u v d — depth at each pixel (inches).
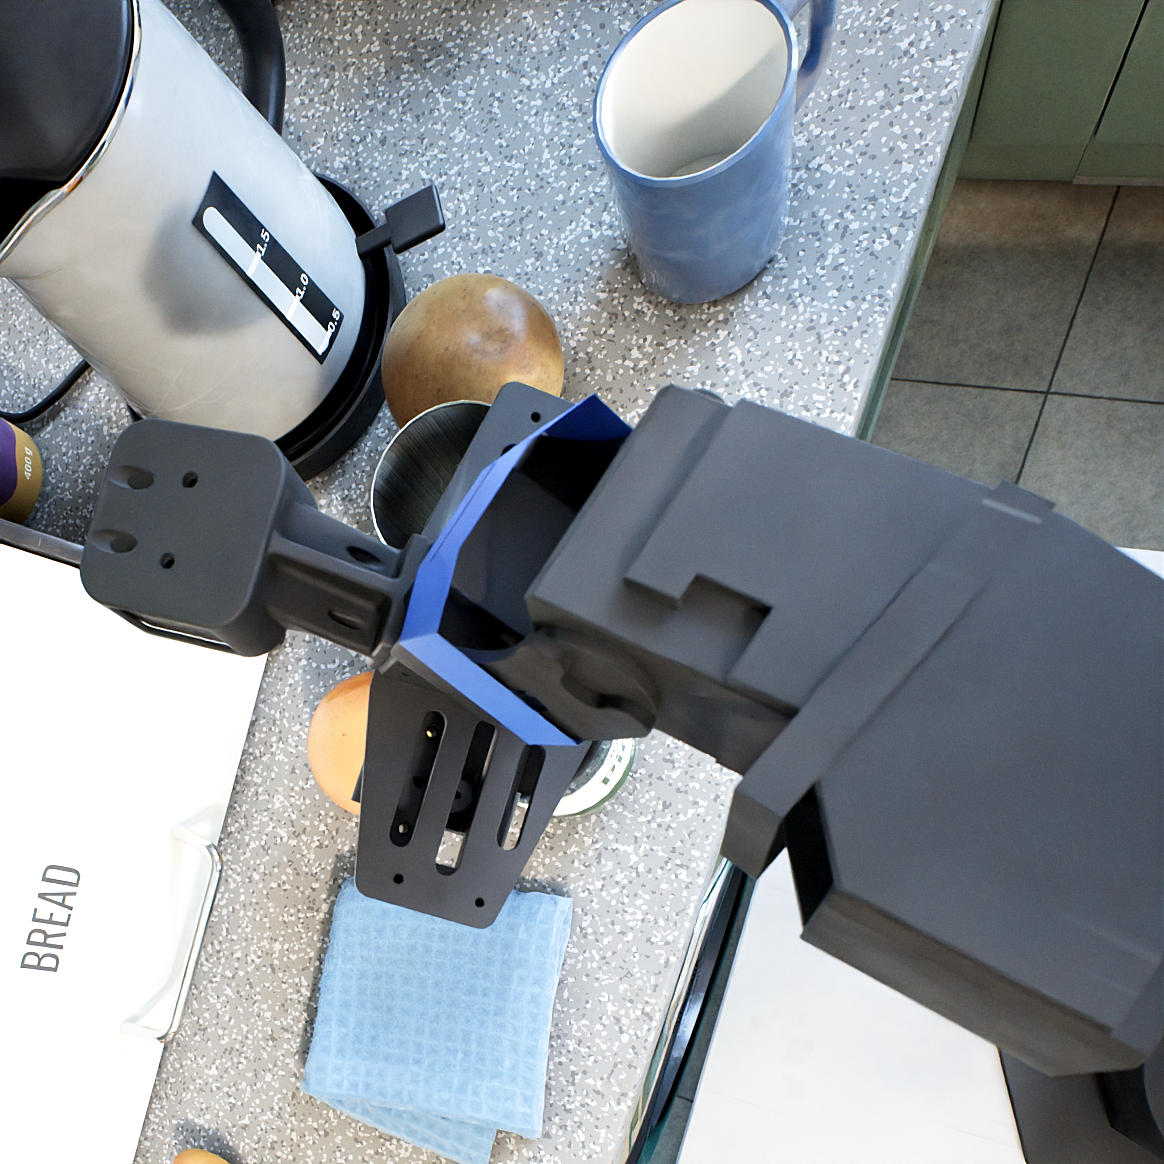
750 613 6.16
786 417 6.23
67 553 19.19
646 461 6.55
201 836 21.85
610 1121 20.46
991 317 48.79
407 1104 21.22
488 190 21.47
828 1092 22.07
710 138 19.05
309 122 23.11
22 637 19.41
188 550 9.23
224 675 22.02
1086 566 5.58
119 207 16.06
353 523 22.68
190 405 20.51
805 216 19.07
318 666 23.01
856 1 18.73
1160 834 5.22
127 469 9.49
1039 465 48.02
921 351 49.94
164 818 21.91
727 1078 22.88
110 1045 22.62
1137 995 5.11
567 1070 20.80
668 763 20.03
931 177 18.31
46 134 15.12
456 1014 20.92
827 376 18.92
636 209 17.37
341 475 22.79
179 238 16.99
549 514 8.26
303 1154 23.15
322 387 21.25
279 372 20.28
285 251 18.66
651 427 6.59
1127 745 5.35
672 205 16.83
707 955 43.24
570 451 8.30
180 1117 24.44
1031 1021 5.49
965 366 49.21
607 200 20.50
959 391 49.31
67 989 21.44
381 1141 22.40
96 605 19.78
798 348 19.11
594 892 20.59
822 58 17.60
